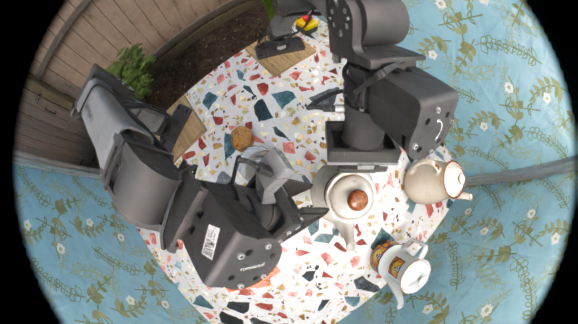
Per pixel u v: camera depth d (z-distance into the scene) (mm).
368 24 105
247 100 594
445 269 352
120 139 105
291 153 571
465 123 428
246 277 129
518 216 203
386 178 565
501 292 123
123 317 199
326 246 534
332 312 499
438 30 301
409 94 102
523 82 139
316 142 577
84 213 290
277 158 194
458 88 377
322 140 578
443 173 367
